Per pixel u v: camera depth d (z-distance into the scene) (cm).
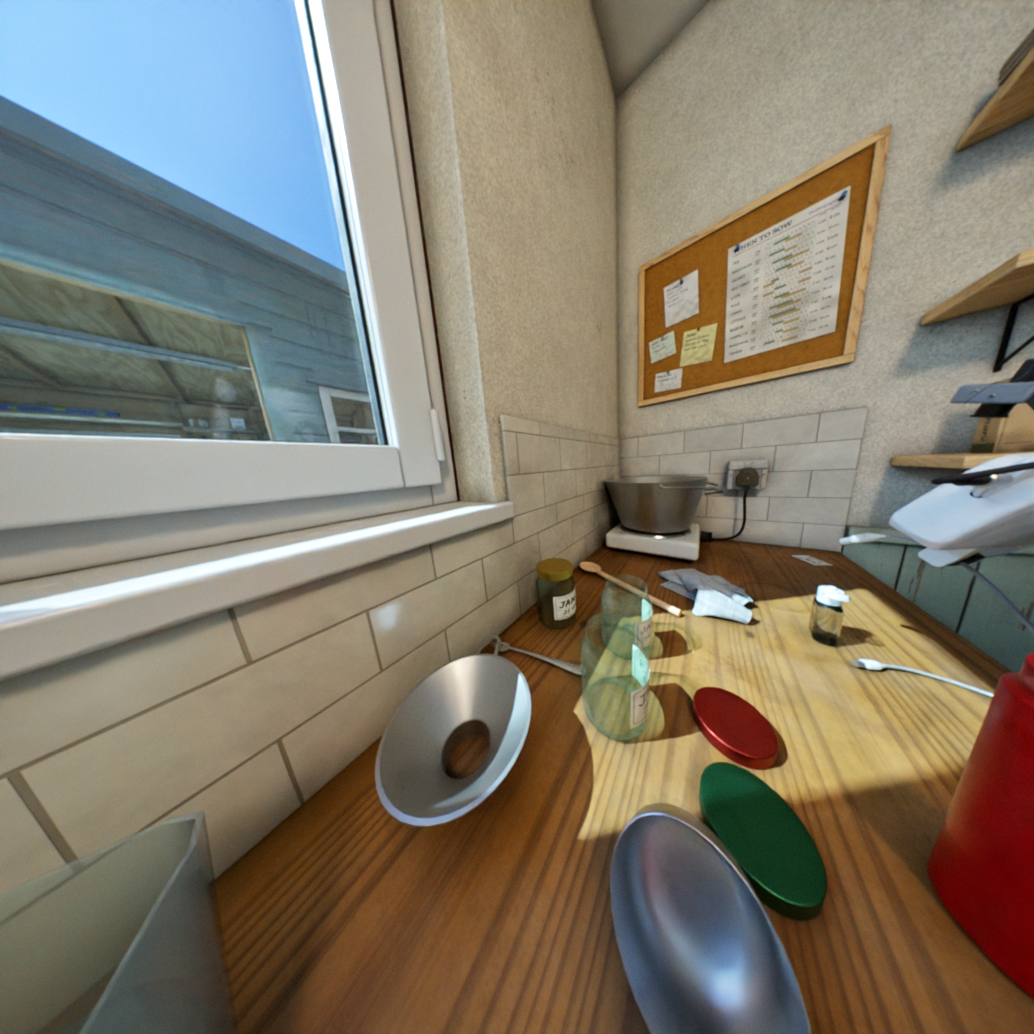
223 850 15.8
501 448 37.1
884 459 52.1
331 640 20.2
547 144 42.6
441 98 28.0
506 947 12.7
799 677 26.9
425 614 27.2
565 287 50.5
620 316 79.9
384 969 12.4
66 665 11.5
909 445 49.7
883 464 52.3
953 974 11.2
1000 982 10.9
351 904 14.4
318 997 11.8
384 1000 11.6
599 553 69.7
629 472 87.5
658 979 11.3
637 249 73.1
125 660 12.7
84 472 15.4
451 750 22.0
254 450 21.4
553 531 50.4
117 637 12.0
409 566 25.4
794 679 26.7
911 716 22.1
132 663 12.9
